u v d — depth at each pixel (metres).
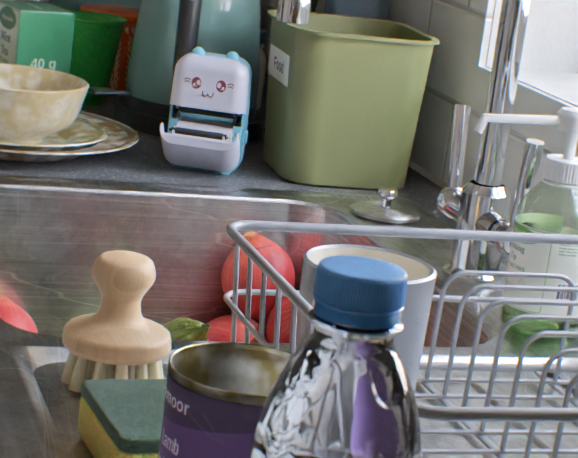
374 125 1.690
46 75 1.754
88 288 1.570
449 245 1.516
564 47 1.728
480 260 1.392
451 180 1.457
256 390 0.822
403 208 1.606
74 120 1.769
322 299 0.556
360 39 1.658
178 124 1.692
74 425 0.988
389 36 1.813
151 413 0.928
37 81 1.756
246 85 1.679
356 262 0.568
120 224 1.567
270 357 0.817
